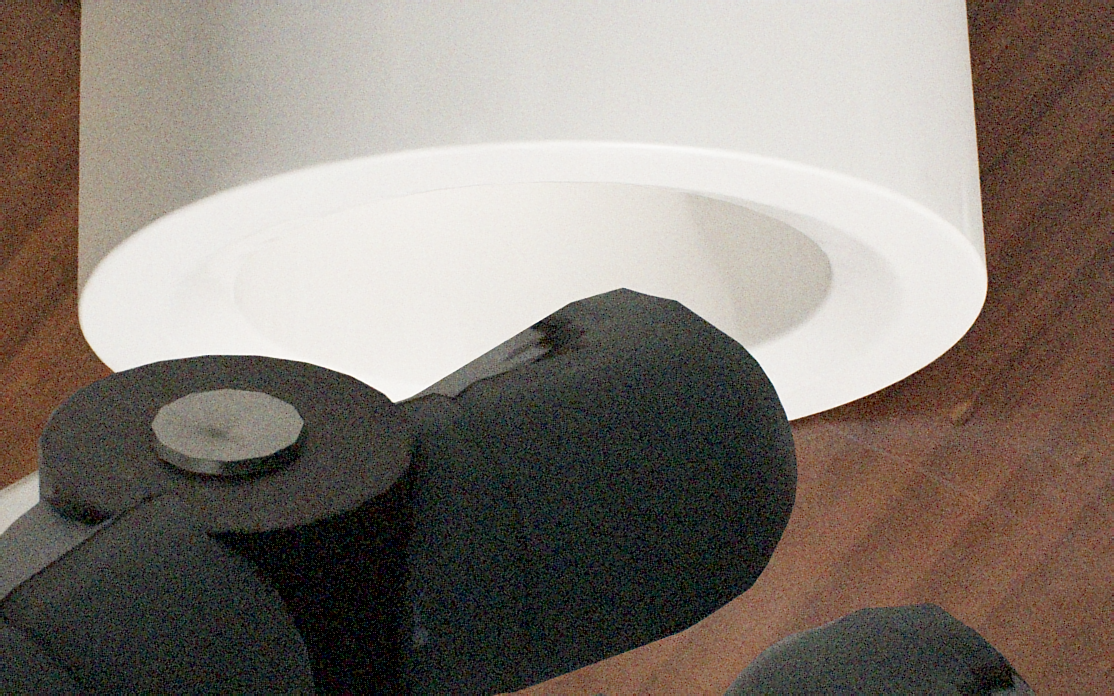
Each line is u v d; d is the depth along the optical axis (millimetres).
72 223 359
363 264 307
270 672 110
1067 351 303
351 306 304
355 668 115
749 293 301
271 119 253
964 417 306
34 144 364
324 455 115
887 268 274
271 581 112
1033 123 312
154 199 260
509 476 119
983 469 303
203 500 112
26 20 370
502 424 120
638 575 122
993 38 316
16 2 372
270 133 252
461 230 312
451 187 254
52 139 363
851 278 280
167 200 258
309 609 113
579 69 248
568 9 250
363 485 114
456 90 248
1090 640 294
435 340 308
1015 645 297
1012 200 310
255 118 254
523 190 315
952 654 141
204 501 112
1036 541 299
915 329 288
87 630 105
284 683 110
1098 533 297
